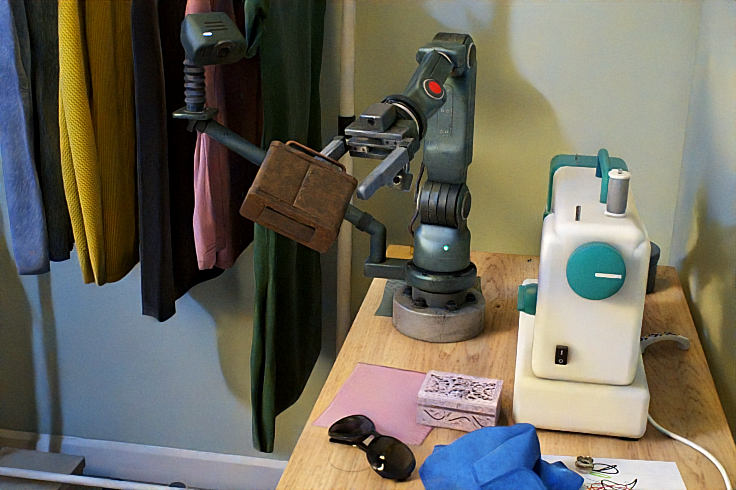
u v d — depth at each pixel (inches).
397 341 61.67
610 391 50.06
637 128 80.56
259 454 96.36
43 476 87.67
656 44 78.27
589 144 81.61
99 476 99.60
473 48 58.02
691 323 65.39
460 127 59.06
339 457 48.81
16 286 94.96
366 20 81.46
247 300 91.33
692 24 77.35
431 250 60.98
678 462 49.11
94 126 70.11
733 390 55.22
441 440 50.56
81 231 69.72
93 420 98.33
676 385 56.94
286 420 94.66
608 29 78.51
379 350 60.39
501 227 85.10
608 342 49.31
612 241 47.62
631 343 49.16
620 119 80.56
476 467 46.17
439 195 60.27
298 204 42.81
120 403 97.18
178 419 96.64
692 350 61.44
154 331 93.99
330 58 82.95
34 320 95.82
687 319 66.00
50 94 72.13
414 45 81.45
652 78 79.13
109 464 99.02
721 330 59.72
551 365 50.21
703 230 68.34
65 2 64.07
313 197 43.25
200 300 92.14
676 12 77.27
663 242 83.16
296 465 48.04
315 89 79.68
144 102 66.27
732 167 60.23
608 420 50.47
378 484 46.65
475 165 83.76
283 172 43.34
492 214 84.87
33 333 96.31
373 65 82.53
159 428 97.34
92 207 68.71
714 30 70.15
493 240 85.58
